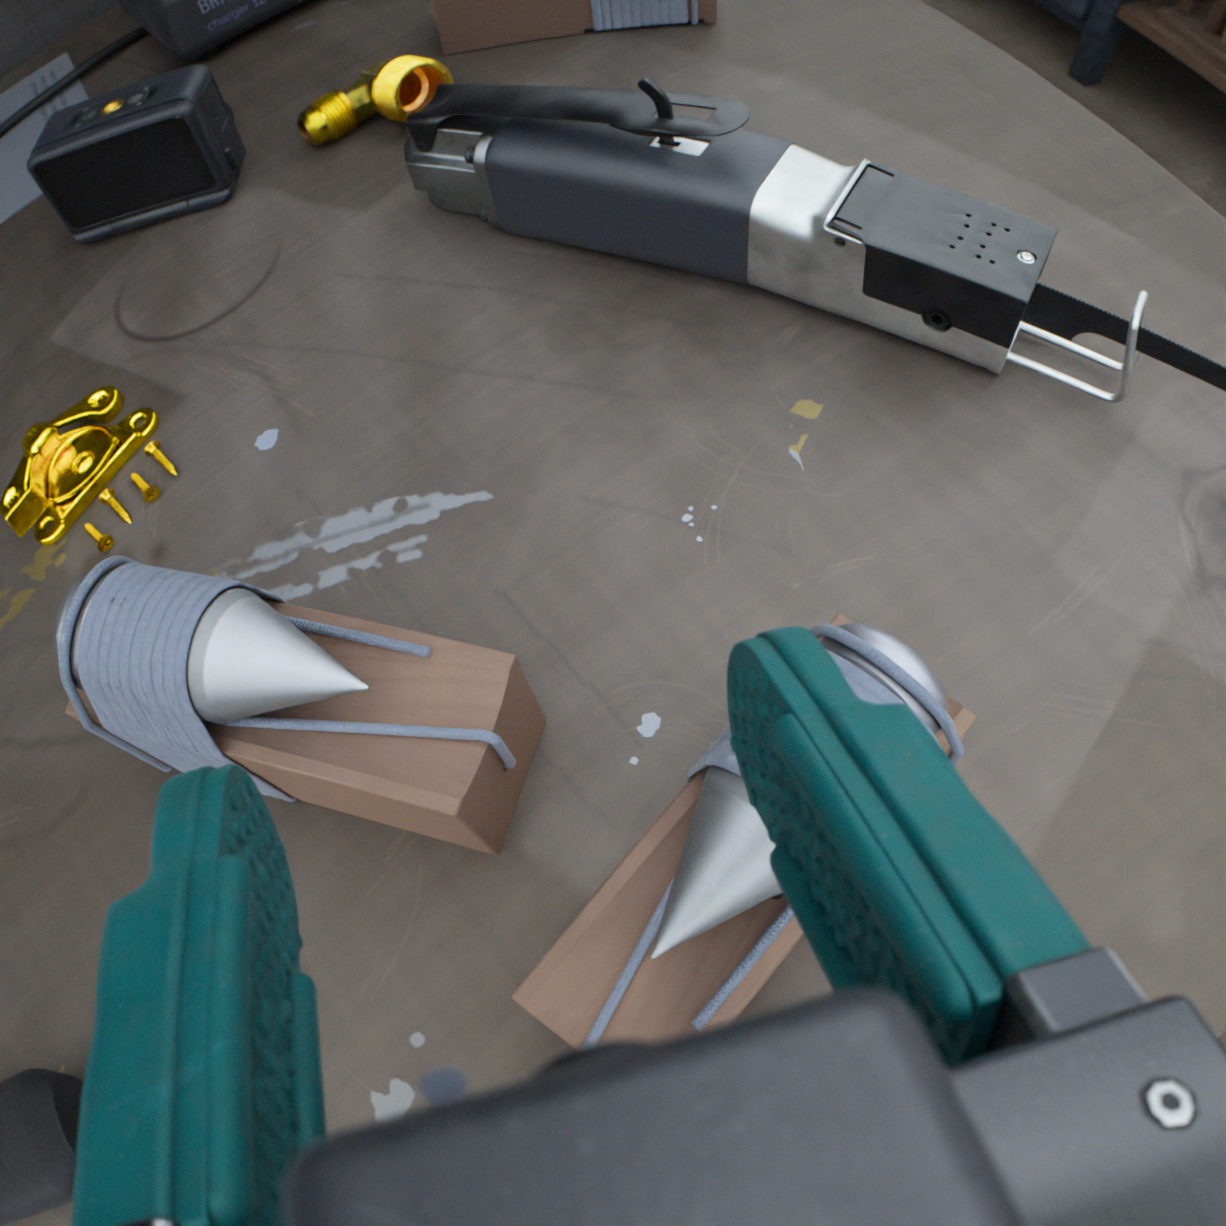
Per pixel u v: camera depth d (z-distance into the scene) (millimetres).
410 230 241
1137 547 242
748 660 122
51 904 223
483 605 233
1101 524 242
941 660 237
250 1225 78
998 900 91
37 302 236
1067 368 245
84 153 193
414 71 227
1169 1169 62
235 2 223
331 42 248
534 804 230
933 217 207
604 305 241
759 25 254
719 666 234
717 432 239
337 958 226
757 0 255
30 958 222
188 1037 82
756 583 236
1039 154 253
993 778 235
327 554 233
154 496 230
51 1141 193
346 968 226
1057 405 244
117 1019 83
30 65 245
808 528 238
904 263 208
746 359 241
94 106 188
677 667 234
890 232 206
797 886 124
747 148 204
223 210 240
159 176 216
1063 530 241
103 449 224
